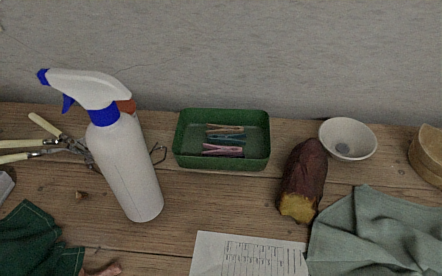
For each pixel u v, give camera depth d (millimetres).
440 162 473
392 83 551
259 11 476
